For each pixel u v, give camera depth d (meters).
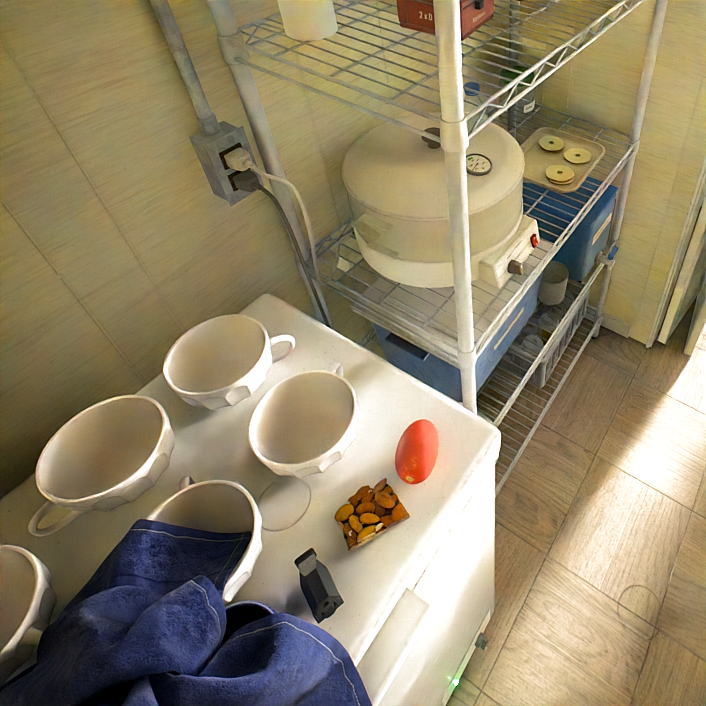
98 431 0.639
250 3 0.764
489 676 1.231
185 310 0.854
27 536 0.589
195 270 0.844
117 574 0.504
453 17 0.517
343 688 0.504
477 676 1.230
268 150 0.838
